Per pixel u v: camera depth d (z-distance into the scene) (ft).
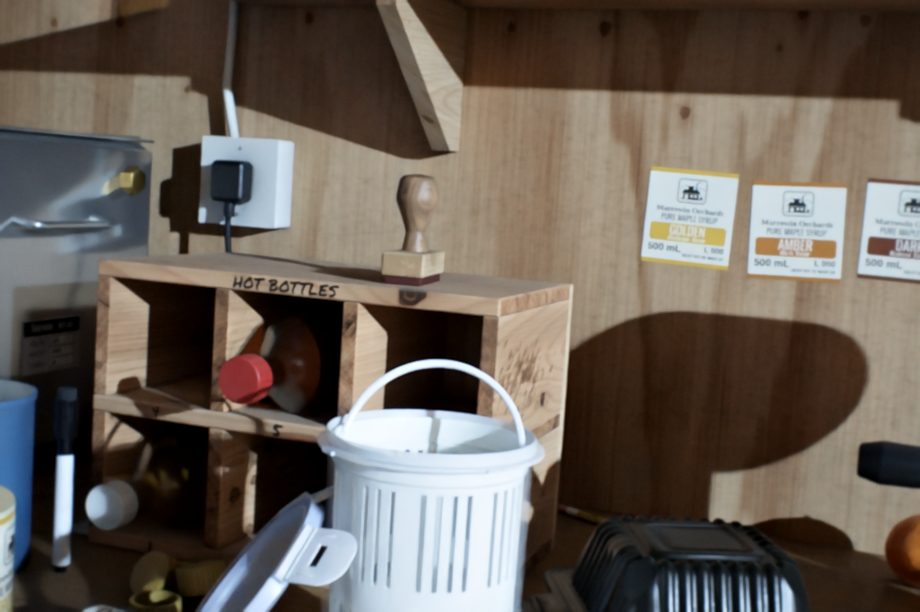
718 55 3.300
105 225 3.431
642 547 2.228
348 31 3.696
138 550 2.826
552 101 3.477
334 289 2.598
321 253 3.776
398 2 3.072
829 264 3.227
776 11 3.238
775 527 3.323
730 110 3.297
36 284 3.304
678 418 3.401
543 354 2.805
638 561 2.149
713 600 2.115
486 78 3.545
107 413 2.844
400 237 3.676
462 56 3.539
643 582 2.120
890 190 3.160
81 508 3.158
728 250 3.321
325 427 2.636
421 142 3.632
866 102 3.170
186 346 3.137
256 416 2.706
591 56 3.427
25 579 2.600
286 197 3.766
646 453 3.441
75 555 2.780
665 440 3.419
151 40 3.953
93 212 3.508
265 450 2.921
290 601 2.571
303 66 3.759
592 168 3.446
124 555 2.802
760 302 3.300
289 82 3.780
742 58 3.277
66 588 2.562
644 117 3.384
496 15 3.522
